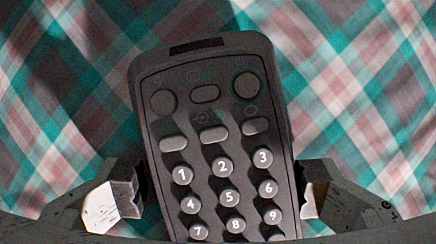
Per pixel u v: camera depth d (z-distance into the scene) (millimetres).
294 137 112
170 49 86
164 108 80
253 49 81
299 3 104
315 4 104
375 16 107
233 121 84
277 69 93
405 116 116
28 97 99
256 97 84
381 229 53
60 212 63
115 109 104
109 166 89
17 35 94
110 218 84
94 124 104
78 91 101
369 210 68
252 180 87
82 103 102
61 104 101
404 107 115
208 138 82
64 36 97
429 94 116
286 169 89
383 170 119
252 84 81
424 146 120
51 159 104
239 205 88
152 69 80
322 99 110
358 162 116
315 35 106
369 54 110
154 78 80
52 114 101
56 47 97
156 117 82
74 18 96
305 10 105
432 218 52
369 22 107
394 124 116
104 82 102
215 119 84
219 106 83
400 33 109
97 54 100
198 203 84
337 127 113
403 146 118
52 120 102
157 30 101
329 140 113
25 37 94
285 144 86
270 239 88
